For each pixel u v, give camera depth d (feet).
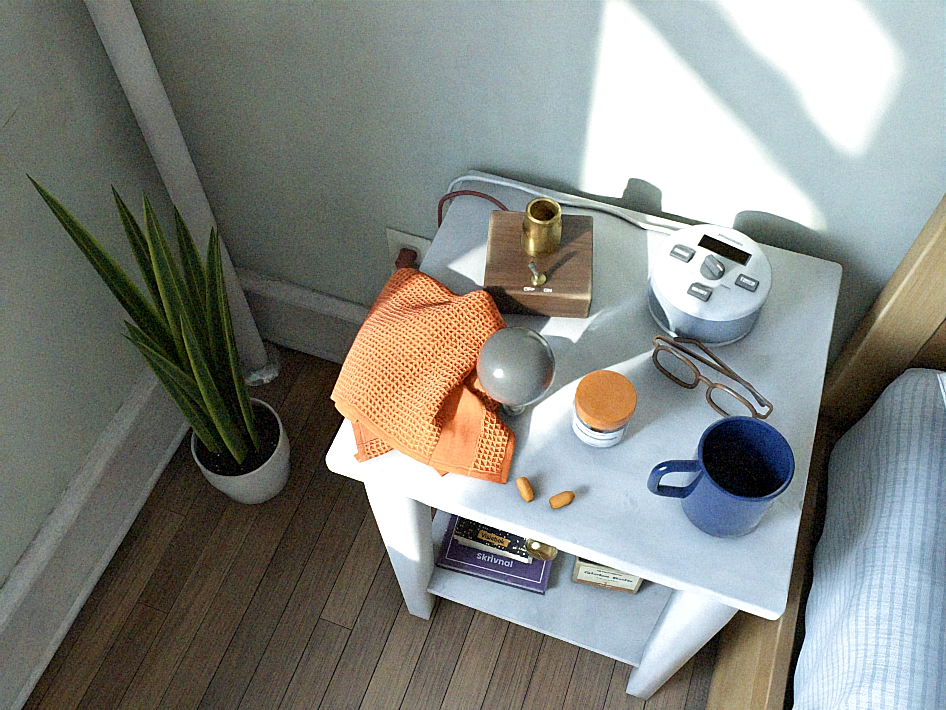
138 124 3.631
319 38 3.292
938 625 2.602
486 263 3.056
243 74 3.603
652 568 2.598
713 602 2.827
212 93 3.770
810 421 2.855
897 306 3.077
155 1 3.437
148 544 4.718
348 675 4.339
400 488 2.756
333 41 3.280
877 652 2.617
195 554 4.684
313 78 3.478
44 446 3.957
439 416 2.759
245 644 4.426
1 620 3.946
